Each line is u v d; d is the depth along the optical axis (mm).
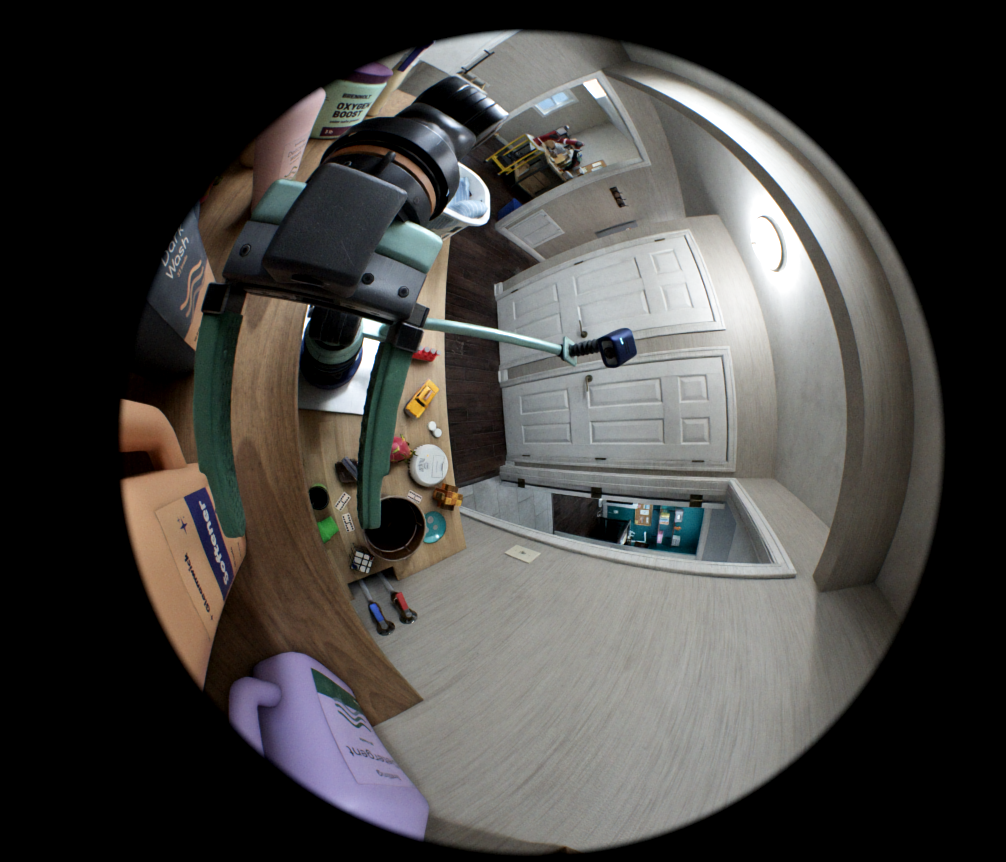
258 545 85
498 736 131
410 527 506
